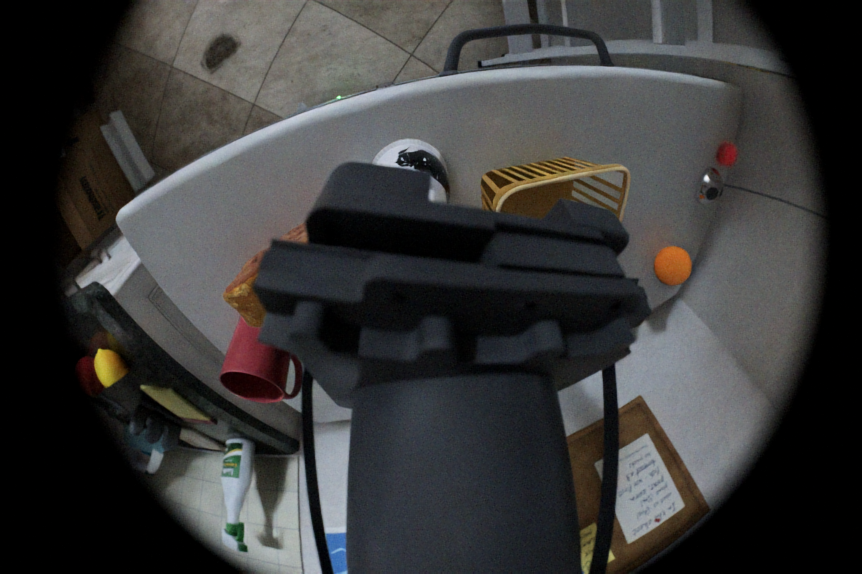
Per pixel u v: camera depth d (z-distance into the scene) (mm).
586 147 265
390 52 829
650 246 407
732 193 408
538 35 881
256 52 692
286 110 847
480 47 880
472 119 225
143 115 622
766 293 331
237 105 773
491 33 199
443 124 222
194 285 242
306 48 744
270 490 385
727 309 459
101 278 262
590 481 348
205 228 213
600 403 492
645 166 300
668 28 291
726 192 426
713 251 499
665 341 558
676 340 546
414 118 214
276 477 418
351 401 72
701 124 283
